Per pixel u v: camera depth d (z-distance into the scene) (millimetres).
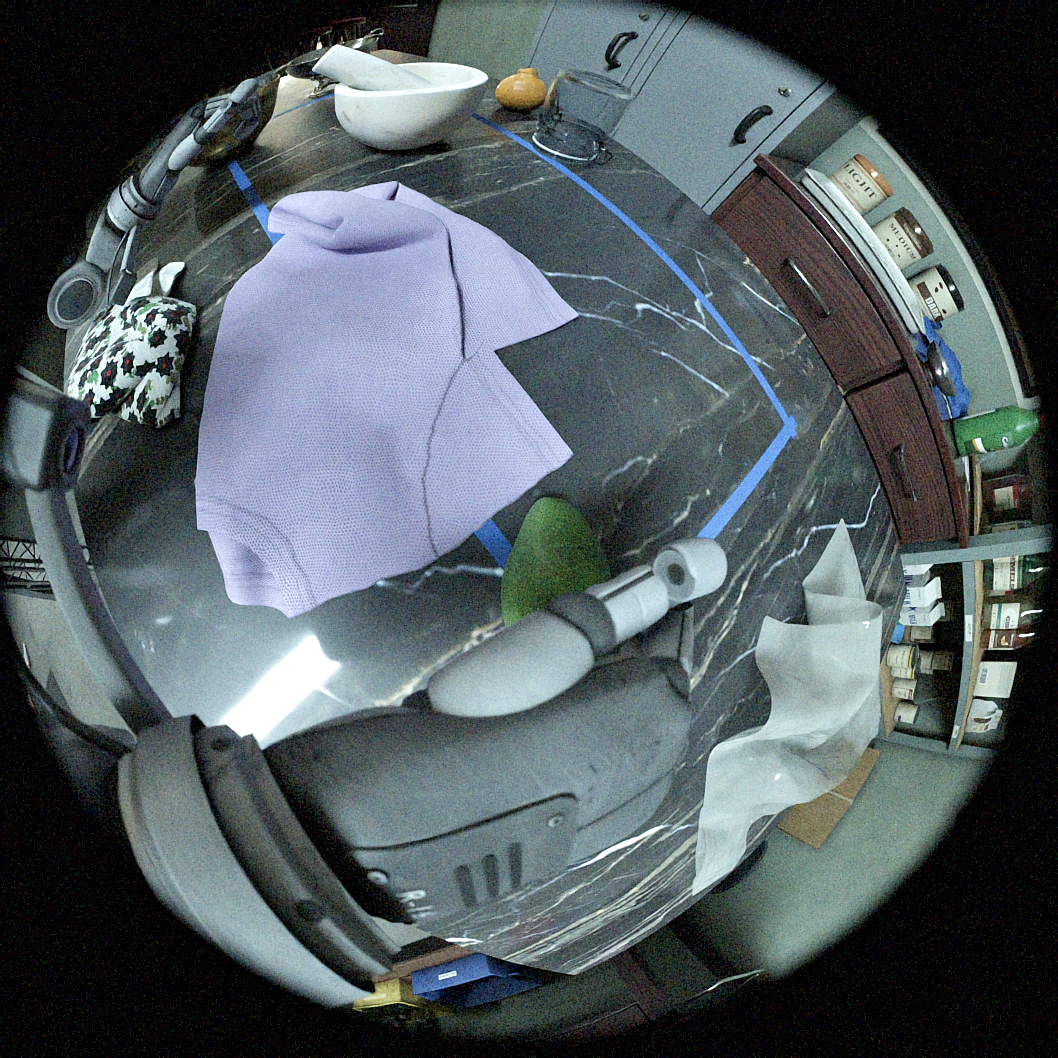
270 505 181
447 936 169
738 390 286
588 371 250
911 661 606
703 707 245
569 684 66
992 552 252
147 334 143
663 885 220
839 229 270
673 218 306
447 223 222
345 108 150
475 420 225
